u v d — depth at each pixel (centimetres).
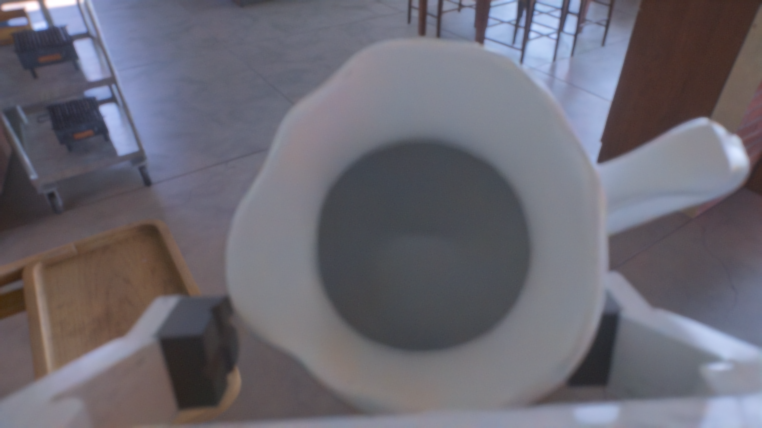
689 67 185.7
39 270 71.3
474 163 17.0
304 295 11.1
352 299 18.8
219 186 223.3
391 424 5.8
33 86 188.3
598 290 8.4
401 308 19.1
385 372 9.1
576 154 9.1
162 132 262.6
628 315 9.0
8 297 69.6
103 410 8.3
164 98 295.1
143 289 68.7
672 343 8.3
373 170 17.8
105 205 212.3
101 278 70.4
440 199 19.0
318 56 347.9
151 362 9.0
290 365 149.4
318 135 10.4
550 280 9.6
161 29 394.9
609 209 9.7
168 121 272.3
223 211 208.8
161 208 210.5
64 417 7.2
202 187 222.7
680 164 8.7
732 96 175.7
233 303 11.0
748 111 176.4
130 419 8.8
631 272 180.1
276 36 381.1
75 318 64.7
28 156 211.1
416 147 17.0
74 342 61.7
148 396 9.1
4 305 68.4
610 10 346.2
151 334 9.2
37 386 7.8
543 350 8.8
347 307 18.5
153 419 9.3
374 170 17.8
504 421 5.8
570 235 9.3
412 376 9.3
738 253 188.0
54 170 202.7
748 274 179.2
